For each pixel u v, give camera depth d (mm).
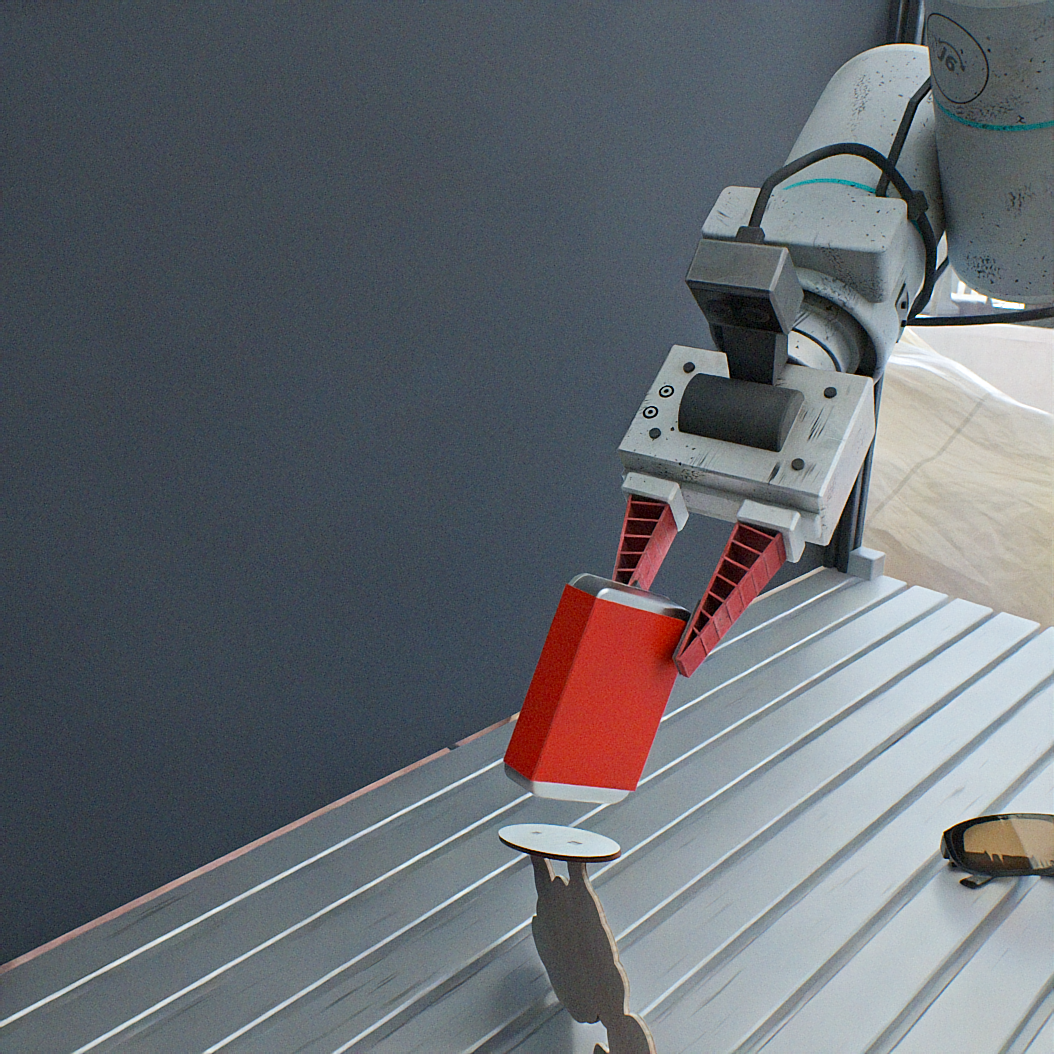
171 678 601
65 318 508
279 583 636
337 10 567
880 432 2057
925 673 904
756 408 479
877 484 1938
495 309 703
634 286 799
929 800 725
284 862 656
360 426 649
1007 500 1856
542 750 432
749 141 853
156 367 546
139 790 605
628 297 797
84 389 523
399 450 676
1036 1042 530
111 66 494
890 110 546
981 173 494
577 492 814
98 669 567
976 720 829
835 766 764
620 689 451
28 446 511
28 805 560
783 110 875
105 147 501
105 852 600
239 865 653
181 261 541
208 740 630
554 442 780
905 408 2077
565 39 686
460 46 629
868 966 576
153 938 593
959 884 642
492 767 762
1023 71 440
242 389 585
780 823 709
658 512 503
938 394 2062
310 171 580
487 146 663
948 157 509
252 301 575
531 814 705
